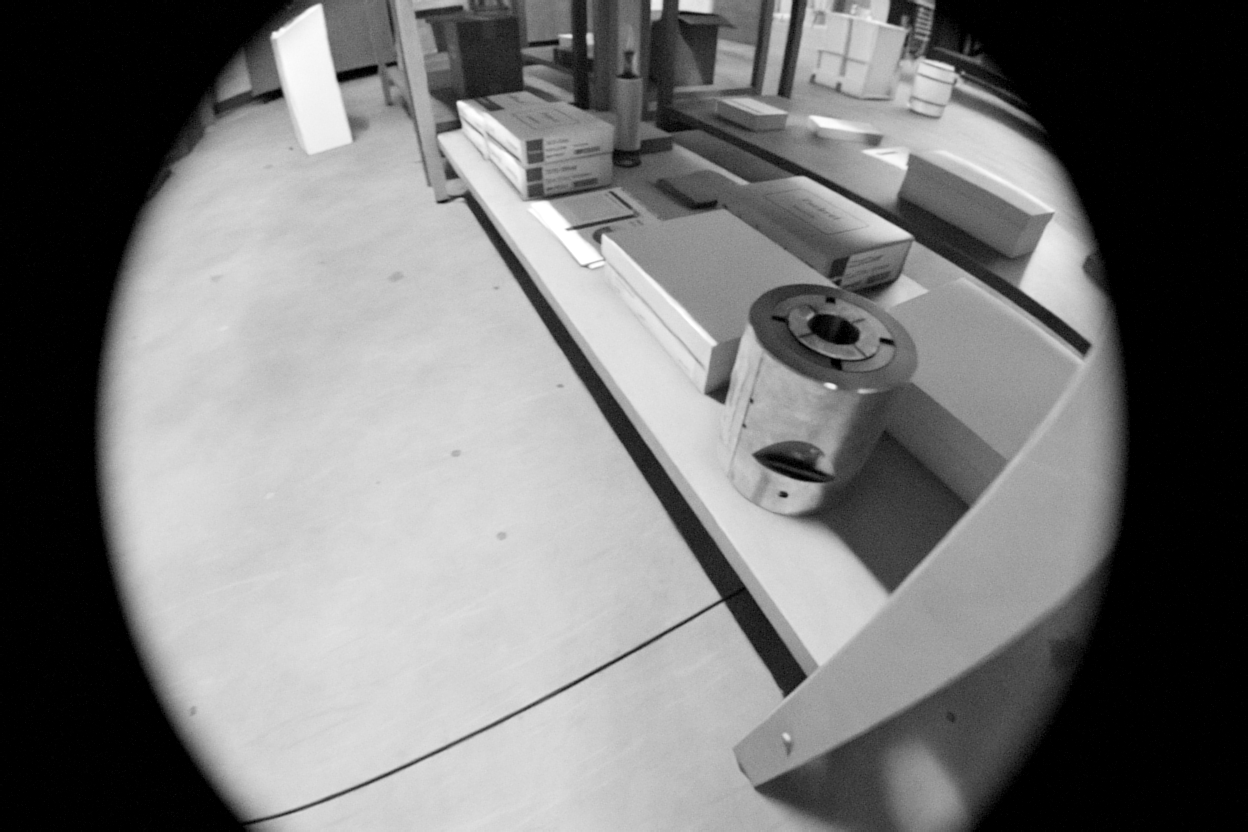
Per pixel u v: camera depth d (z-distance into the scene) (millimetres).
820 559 420
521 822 438
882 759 469
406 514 686
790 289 426
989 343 524
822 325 408
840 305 410
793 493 426
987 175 932
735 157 1814
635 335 648
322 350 956
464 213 1420
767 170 1718
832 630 375
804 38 5920
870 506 458
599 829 435
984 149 2294
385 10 3182
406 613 585
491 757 478
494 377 895
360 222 1402
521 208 944
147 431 797
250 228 1428
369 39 3269
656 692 527
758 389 387
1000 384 473
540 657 553
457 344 965
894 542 430
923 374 481
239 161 2047
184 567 611
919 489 472
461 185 1590
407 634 567
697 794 456
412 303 1073
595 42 1380
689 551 649
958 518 446
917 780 451
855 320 391
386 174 1707
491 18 1483
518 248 831
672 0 1367
